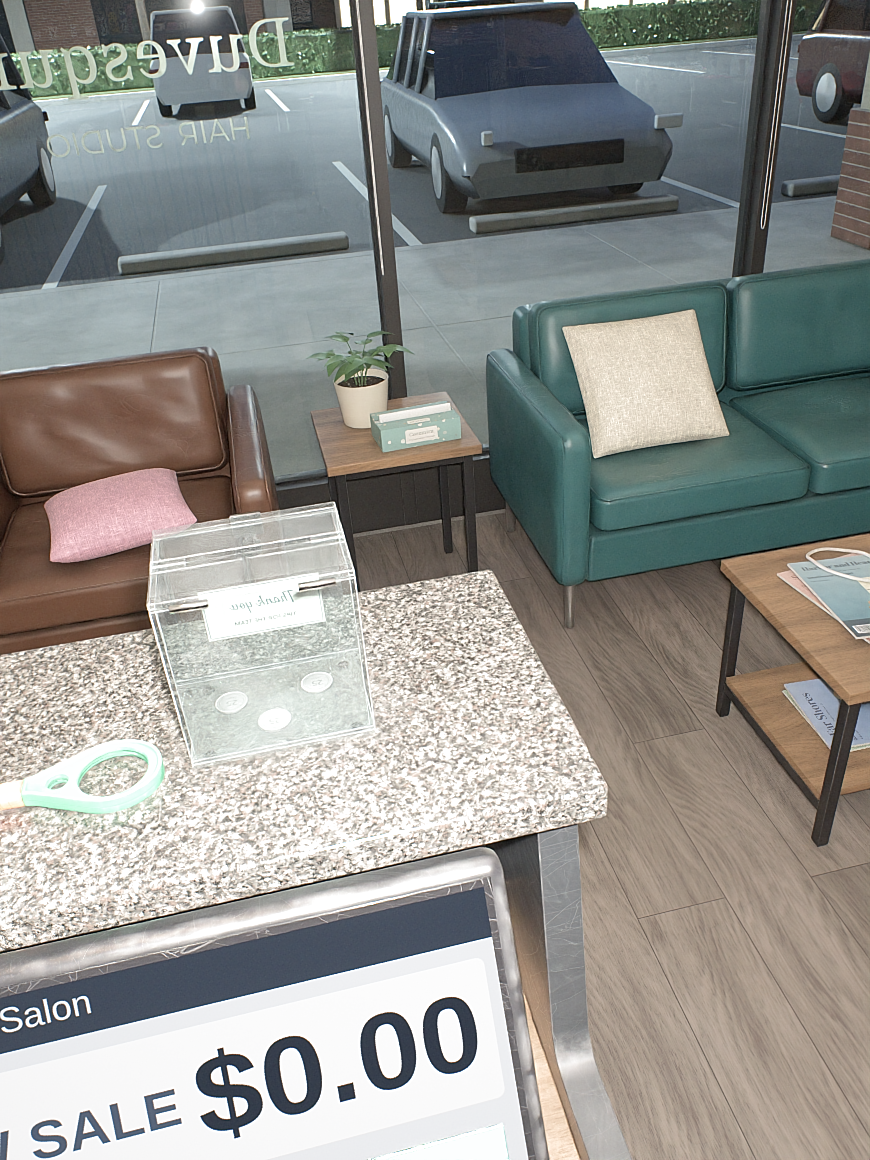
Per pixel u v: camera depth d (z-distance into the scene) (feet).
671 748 6.974
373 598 2.667
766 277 8.690
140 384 7.807
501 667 2.358
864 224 18.699
